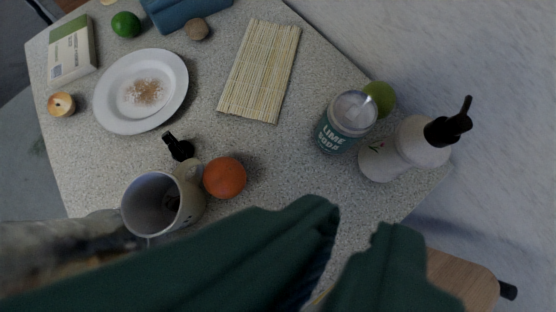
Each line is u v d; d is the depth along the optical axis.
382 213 0.308
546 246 0.251
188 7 0.400
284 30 0.413
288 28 0.413
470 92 0.255
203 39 0.421
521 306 0.351
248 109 0.356
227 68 0.396
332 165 0.333
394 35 0.302
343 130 0.240
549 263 0.255
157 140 0.353
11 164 1.123
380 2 0.287
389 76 0.360
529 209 0.257
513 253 0.320
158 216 0.293
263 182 0.327
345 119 0.236
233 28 0.429
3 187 1.077
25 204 1.044
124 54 0.417
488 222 0.343
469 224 0.390
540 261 0.271
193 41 0.421
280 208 0.315
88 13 0.466
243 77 0.378
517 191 0.264
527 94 0.194
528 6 0.148
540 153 0.211
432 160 0.203
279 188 0.324
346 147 0.284
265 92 0.367
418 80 0.315
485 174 0.301
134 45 0.423
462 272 0.272
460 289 0.254
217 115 0.365
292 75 0.388
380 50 0.342
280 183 0.326
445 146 0.190
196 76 0.392
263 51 0.398
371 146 0.294
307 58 0.400
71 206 0.320
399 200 0.314
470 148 0.301
